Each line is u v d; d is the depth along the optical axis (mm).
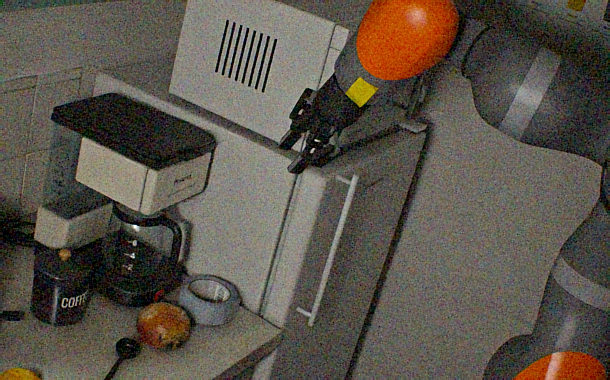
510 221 2159
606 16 1918
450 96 2165
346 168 1698
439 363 2359
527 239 2146
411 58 1213
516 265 2177
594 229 1178
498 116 1194
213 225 1781
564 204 2076
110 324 1602
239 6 1650
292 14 1595
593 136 1206
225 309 1677
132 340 1539
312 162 1350
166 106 1773
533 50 1177
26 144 1796
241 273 1773
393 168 1921
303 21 1587
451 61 1324
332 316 1993
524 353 1280
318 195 1637
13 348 1463
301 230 1673
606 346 1230
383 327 2425
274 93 1656
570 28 1968
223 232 1772
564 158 2050
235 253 1769
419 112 2219
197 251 1820
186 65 1748
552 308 1250
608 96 1193
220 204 1759
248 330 1698
